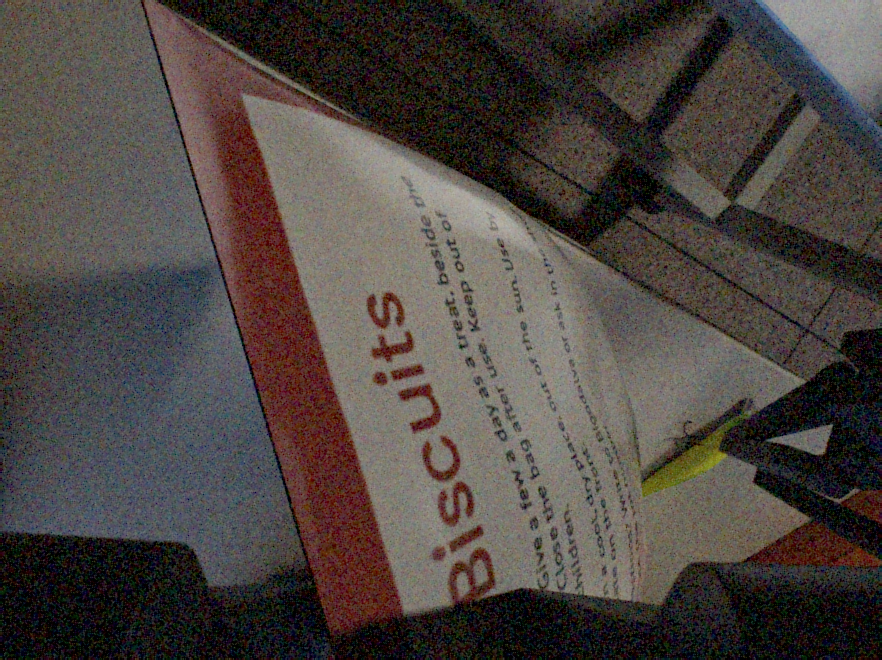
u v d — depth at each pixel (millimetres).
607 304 404
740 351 442
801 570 71
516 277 169
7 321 320
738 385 450
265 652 100
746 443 392
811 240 940
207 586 80
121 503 361
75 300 325
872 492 507
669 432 446
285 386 116
